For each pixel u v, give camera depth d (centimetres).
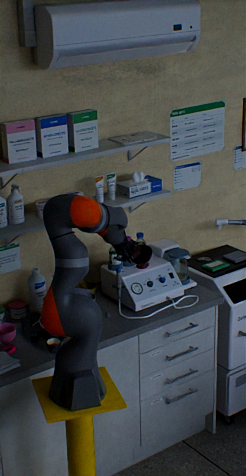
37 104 371.1
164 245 413.6
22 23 350.3
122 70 396.0
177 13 381.6
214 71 434.6
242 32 439.4
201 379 414.7
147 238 438.4
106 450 385.2
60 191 393.1
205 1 416.8
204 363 412.6
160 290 392.6
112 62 390.9
